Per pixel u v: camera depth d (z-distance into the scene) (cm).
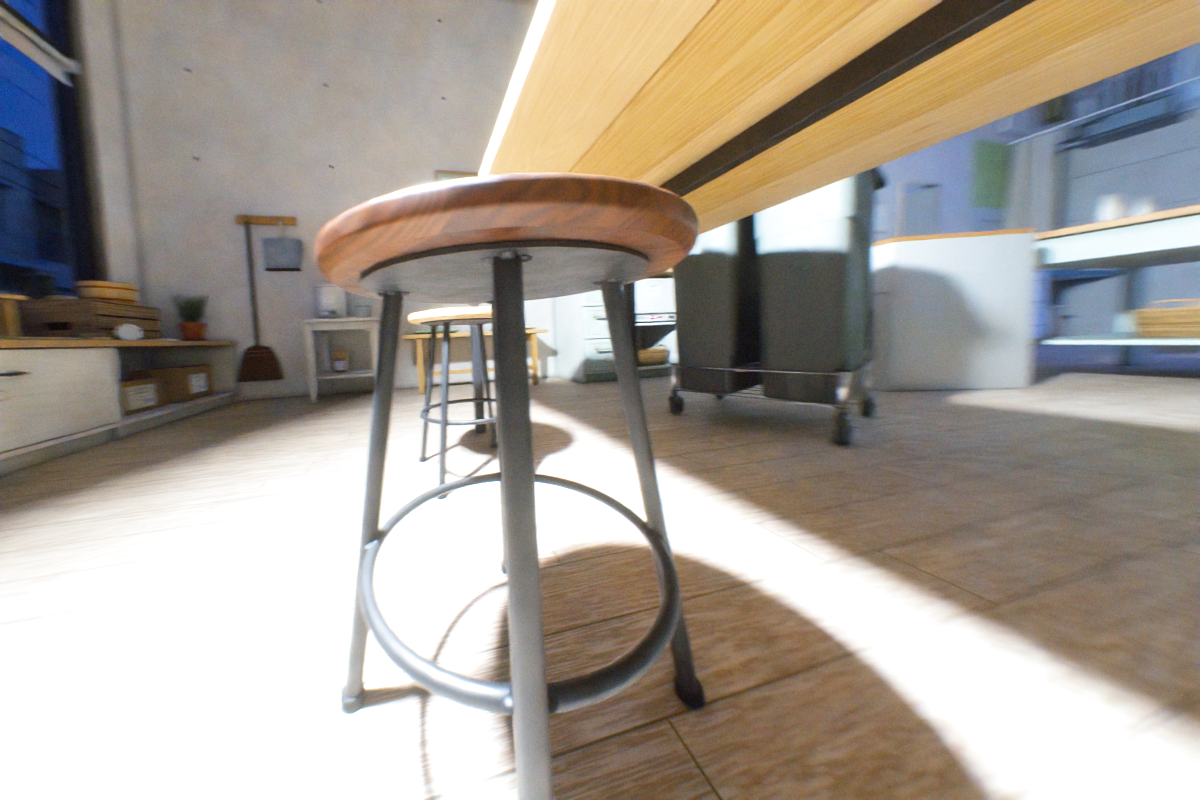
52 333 144.3
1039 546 48.8
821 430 106.3
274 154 226.3
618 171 62.8
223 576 51.0
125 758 28.5
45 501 81.2
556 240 17.1
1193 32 37.2
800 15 32.8
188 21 212.4
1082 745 26.3
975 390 152.2
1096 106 356.6
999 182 390.6
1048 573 43.7
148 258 213.3
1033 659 33.0
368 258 18.8
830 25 34.1
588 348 229.2
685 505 65.0
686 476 77.8
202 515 70.4
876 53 36.6
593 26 32.9
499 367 17.8
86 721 31.5
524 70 38.8
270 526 64.7
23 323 141.7
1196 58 354.6
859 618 38.4
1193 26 36.4
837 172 67.7
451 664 35.3
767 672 33.0
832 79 40.5
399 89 242.1
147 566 54.3
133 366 202.2
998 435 94.3
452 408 169.1
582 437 111.1
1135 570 43.5
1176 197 353.4
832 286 93.2
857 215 91.3
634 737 28.2
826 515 59.3
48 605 46.7
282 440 125.2
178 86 212.8
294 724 30.4
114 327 156.9
